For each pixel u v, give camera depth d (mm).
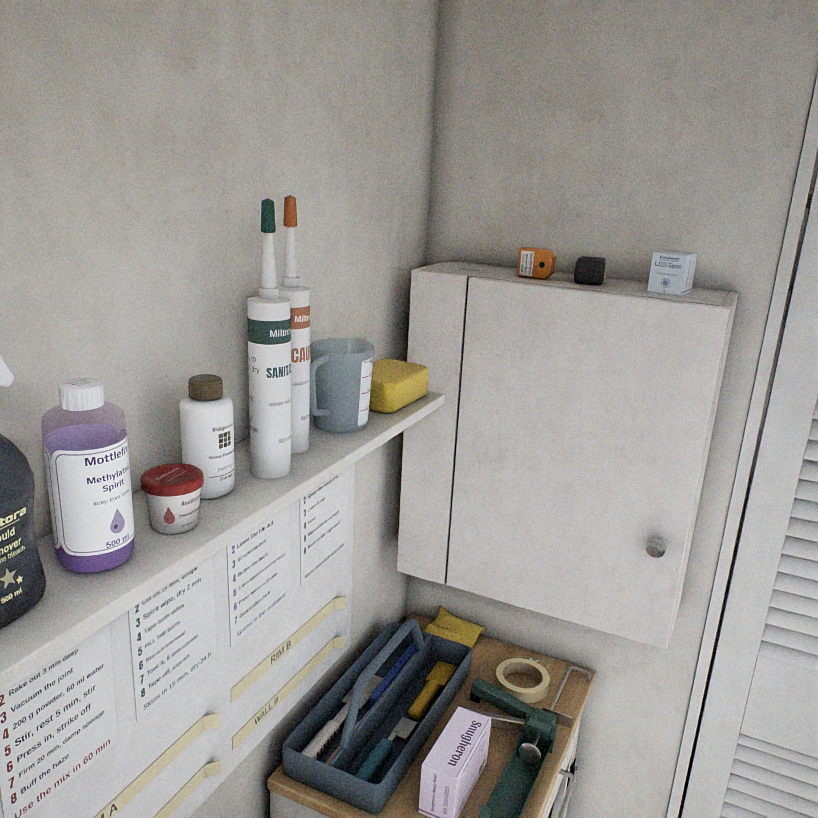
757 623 1384
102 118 735
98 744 871
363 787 1173
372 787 1165
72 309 744
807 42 1118
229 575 1046
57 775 821
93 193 742
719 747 1484
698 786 1527
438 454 1383
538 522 1331
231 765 1143
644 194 1271
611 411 1220
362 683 1247
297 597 1233
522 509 1337
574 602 1342
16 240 676
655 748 1546
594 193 1306
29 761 782
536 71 1293
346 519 1340
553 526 1320
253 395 892
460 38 1333
